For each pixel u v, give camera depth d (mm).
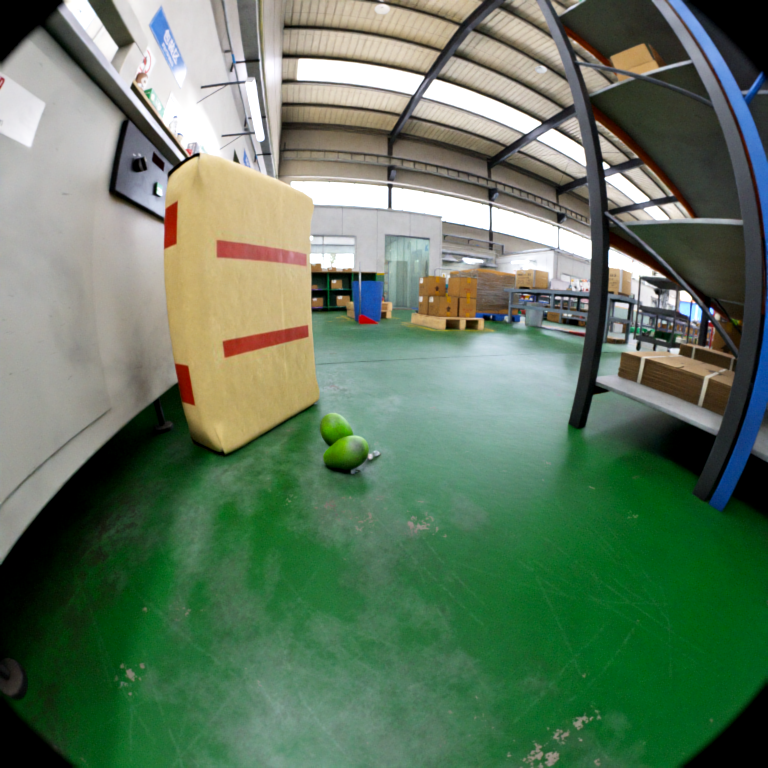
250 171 465
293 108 8215
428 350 1760
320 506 426
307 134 9835
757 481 253
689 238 366
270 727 108
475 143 11002
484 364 1411
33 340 174
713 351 729
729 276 446
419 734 111
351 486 480
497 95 7085
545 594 244
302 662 183
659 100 244
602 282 550
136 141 287
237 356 539
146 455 511
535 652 175
